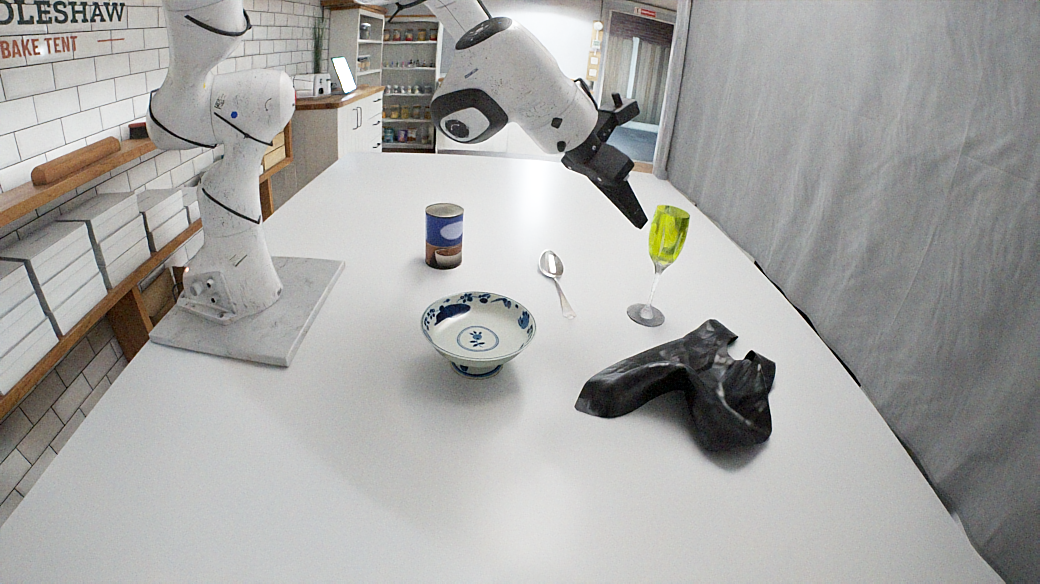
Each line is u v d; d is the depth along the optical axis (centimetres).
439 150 482.7
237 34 38.8
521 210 115.5
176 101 40.2
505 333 60.9
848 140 64.6
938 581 24.7
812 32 70.9
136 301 108.8
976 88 32.7
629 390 53.0
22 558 17.6
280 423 45.6
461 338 59.0
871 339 58.9
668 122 156.0
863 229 62.2
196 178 172.8
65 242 72.6
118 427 36.5
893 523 33.7
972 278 36.3
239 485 36.3
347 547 33.4
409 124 512.5
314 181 126.0
